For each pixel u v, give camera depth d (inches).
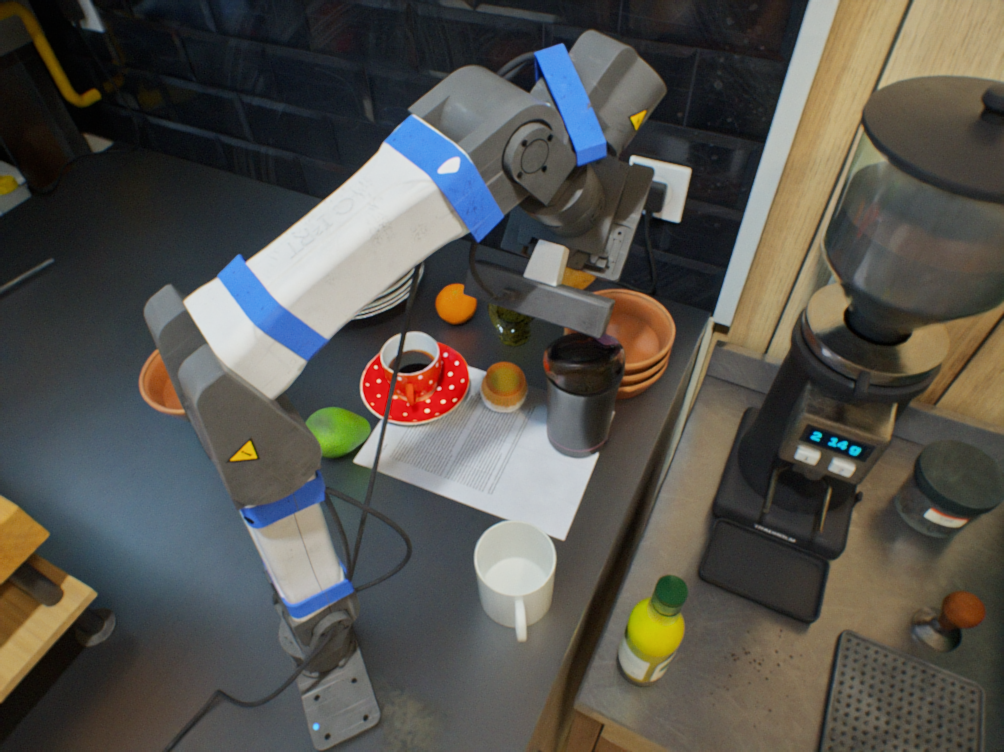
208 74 46.19
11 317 42.67
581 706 30.33
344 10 37.31
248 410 14.46
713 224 36.08
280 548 19.90
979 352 34.07
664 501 36.77
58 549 31.62
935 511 33.17
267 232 47.38
